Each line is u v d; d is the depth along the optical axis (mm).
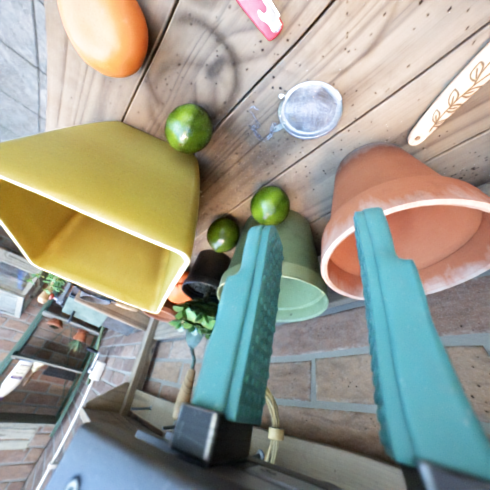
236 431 54
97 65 172
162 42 191
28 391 1520
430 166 241
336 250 240
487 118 195
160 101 237
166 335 740
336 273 240
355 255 260
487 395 188
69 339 1822
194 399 56
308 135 201
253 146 269
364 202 162
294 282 374
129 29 156
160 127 264
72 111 257
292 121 219
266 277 79
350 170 222
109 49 160
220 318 72
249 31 176
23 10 831
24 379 1531
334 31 166
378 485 185
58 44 202
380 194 154
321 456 227
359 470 199
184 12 171
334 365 314
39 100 1116
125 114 260
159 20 177
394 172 172
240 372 57
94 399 621
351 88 197
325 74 193
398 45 166
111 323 1019
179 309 381
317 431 277
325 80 197
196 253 474
